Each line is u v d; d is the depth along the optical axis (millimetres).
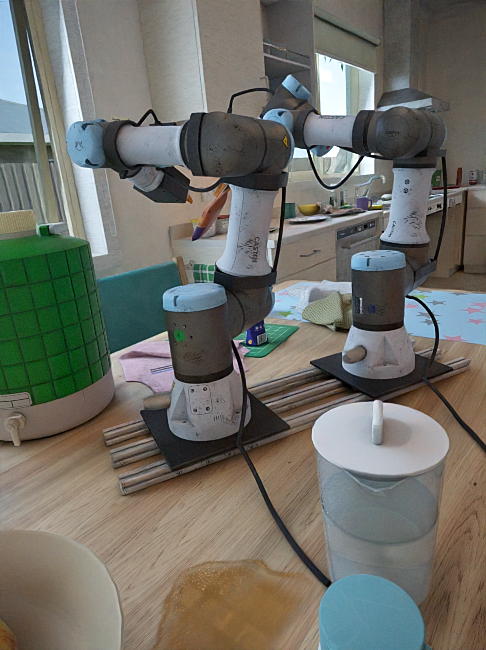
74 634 345
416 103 3706
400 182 772
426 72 4868
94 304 741
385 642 231
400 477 318
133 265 2004
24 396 670
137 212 1988
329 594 261
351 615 247
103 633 316
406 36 3756
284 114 753
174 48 1809
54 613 364
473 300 1212
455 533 451
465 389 738
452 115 4839
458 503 491
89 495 564
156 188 855
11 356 649
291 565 432
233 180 604
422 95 3700
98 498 556
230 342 629
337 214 2512
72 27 1633
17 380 661
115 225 1830
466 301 1209
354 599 256
